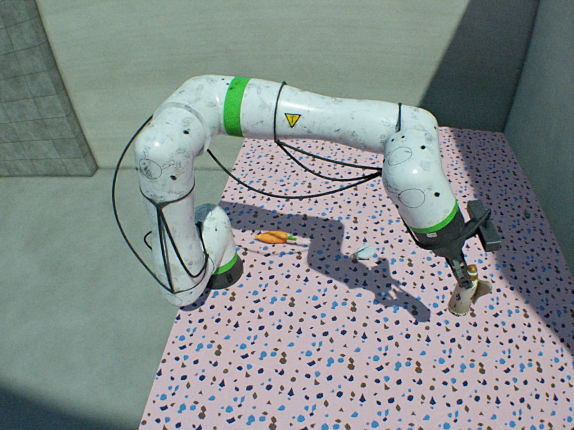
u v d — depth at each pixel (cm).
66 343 183.0
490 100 215.8
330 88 228.6
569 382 82.4
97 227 248.6
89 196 274.6
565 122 152.9
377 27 195.7
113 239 239.3
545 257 114.1
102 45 219.6
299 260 119.6
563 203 156.3
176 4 197.5
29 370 169.9
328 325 102.4
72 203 269.8
